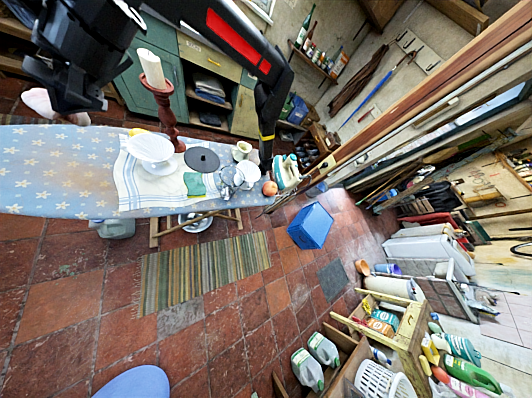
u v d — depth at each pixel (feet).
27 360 2.017
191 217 3.896
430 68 3.704
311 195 6.959
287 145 8.102
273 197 2.131
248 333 3.492
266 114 1.039
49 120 3.209
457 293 4.683
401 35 4.169
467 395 2.756
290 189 2.252
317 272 5.387
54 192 1.024
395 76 4.414
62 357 2.157
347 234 7.508
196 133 5.167
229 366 3.067
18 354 2.002
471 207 11.077
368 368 3.040
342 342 3.947
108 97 4.098
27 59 0.464
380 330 4.209
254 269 4.200
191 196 1.458
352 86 5.194
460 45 3.318
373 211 10.498
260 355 3.428
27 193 0.960
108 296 2.618
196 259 3.554
